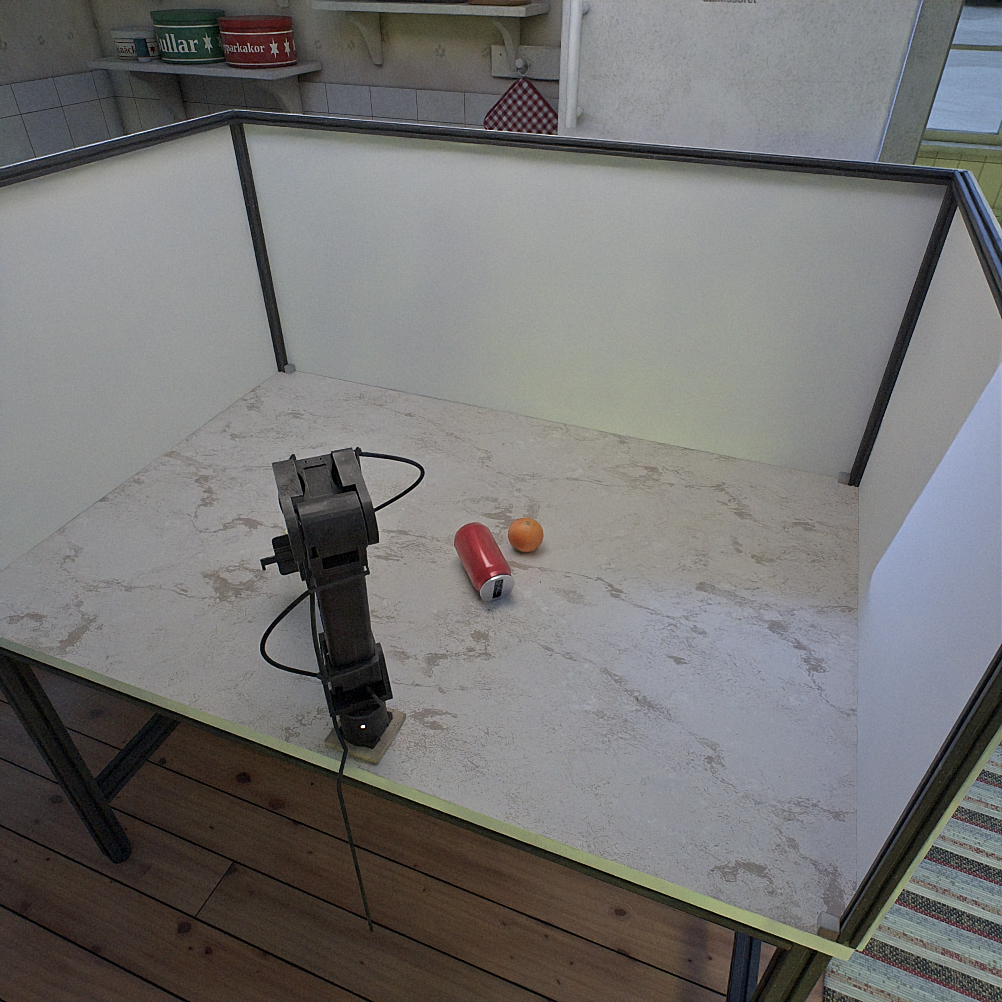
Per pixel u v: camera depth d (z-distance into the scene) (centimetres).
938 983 142.8
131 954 146.7
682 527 134.6
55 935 149.4
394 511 138.0
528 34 194.9
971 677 63.2
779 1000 93.1
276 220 161.3
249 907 154.1
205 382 160.2
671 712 101.9
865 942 76.4
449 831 167.7
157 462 150.7
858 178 117.7
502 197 140.3
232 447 155.3
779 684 105.9
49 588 120.9
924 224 118.0
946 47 164.0
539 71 197.1
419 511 138.0
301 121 144.3
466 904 154.8
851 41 120.4
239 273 162.7
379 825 168.7
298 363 182.0
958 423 85.3
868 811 85.2
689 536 132.6
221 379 164.7
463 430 161.4
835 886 83.0
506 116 203.1
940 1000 140.5
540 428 162.2
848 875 84.0
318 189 153.4
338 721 99.1
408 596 119.9
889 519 110.3
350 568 76.0
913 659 81.4
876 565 111.9
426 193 145.4
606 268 140.7
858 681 105.8
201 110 241.6
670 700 103.5
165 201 139.5
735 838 87.5
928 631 78.4
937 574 79.9
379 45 208.8
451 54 204.6
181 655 109.6
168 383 150.2
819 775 94.2
